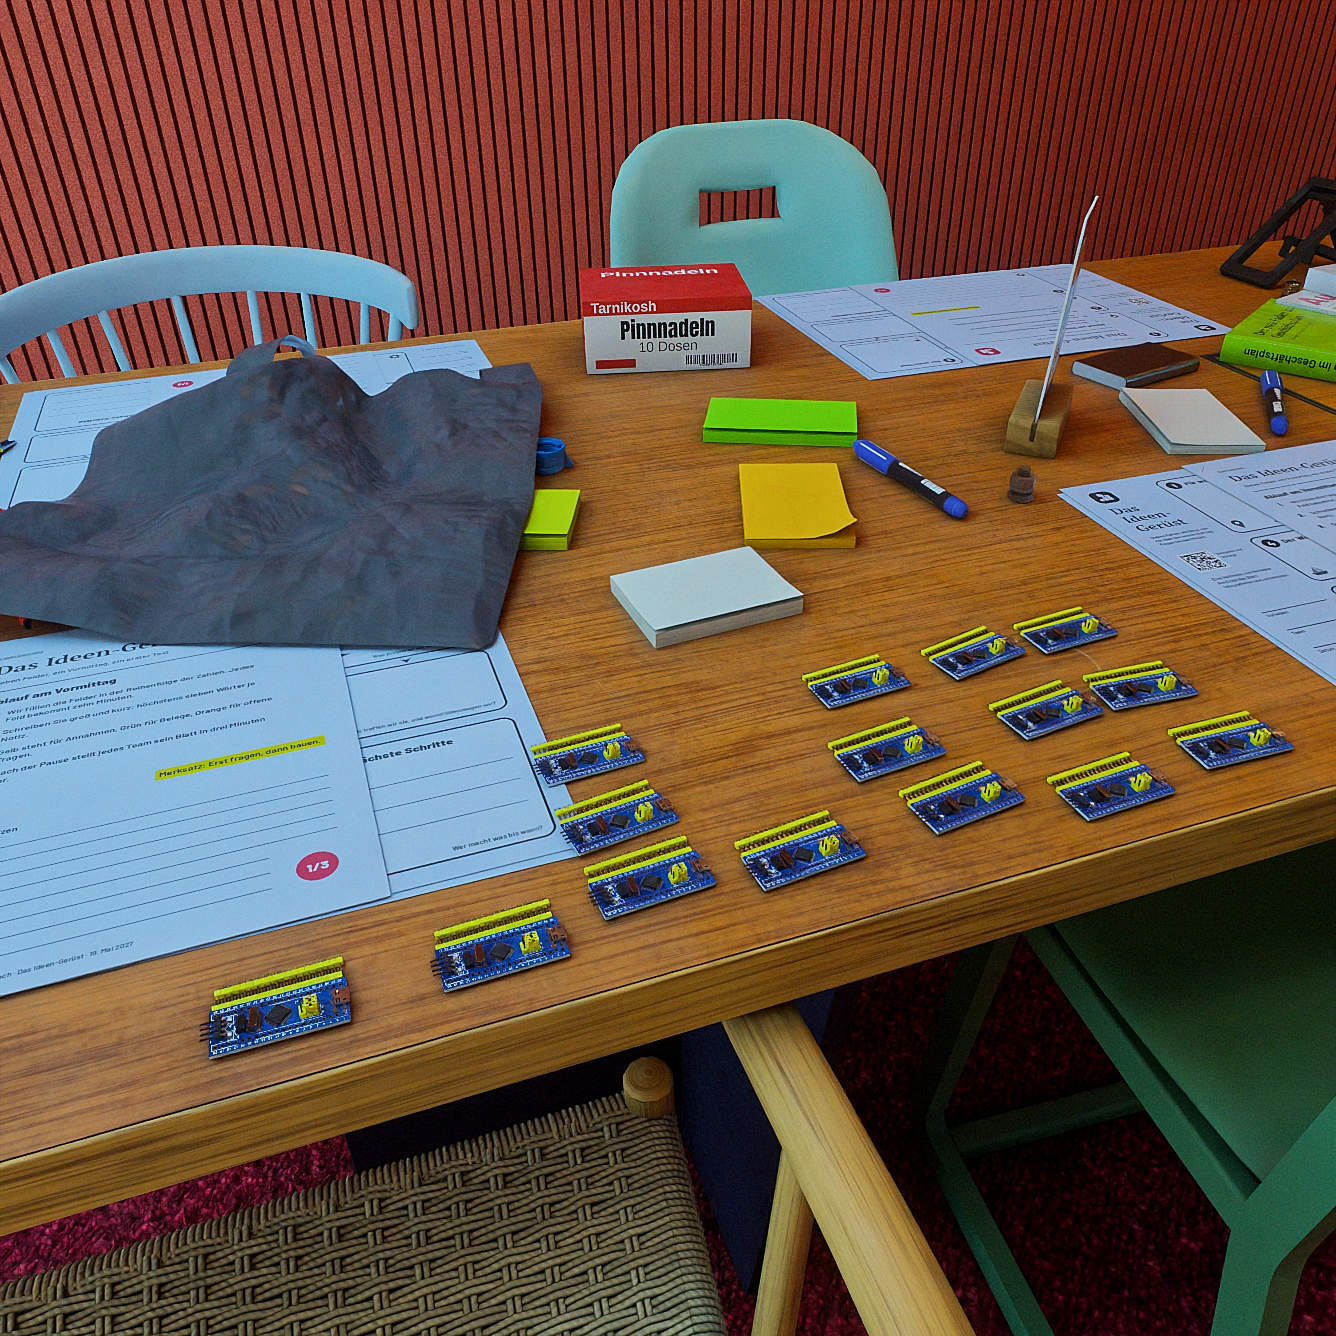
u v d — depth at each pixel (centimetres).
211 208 192.6
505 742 58.4
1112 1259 108.4
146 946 46.9
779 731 59.1
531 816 53.6
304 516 77.6
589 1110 72.4
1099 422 94.8
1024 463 87.8
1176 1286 106.4
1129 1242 109.7
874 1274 39.2
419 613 67.0
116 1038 43.2
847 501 82.5
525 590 72.0
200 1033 43.4
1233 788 54.8
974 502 82.1
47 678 63.8
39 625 69.1
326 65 187.0
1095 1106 118.5
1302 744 57.6
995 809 53.2
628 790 55.0
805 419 93.3
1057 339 84.2
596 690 62.5
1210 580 71.8
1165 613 68.7
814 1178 42.9
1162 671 62.9
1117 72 235.0
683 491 84.3
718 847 51.8
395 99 193.7
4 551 70.7
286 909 48.5
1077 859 50.8
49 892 49.6
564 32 196.4
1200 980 79.4
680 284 106.8
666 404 99.6
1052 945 84.4
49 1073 41.9
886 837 52.2
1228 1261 69.0
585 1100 111.4
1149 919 84.1
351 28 186.0
